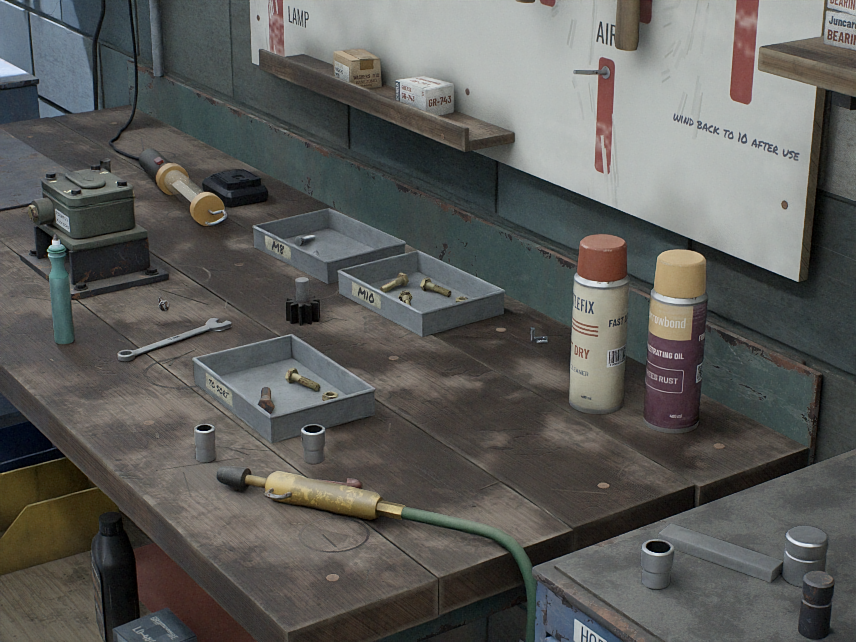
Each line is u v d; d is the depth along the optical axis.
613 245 1.876
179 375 2.041
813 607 1.397
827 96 1.742
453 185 2.386
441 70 2.278
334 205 2.665
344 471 1.801
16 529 2.916
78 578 2.922
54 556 2.976
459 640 2.656
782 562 1.508
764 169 1.792
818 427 1.862
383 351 2.112
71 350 2.112
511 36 2.126
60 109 3.663
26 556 2.945
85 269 2.305
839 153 1.749
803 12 1.694
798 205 1.760
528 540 1.661
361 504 1.683
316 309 2.198
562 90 2.061
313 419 1.885
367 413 1.927
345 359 2.088
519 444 1.863
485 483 1.776
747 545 1.560
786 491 1.661
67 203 2.282
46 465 3.070
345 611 1.536
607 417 1.931
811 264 1.816
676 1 1.851
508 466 1.812
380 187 2.531
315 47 2.559
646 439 1.876
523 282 2.264
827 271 1.798
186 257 2.441
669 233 2.003
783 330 1.876
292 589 1.572
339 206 2.652
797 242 1.773
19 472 3.044
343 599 1.555
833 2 1.517
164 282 2.344
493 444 1.863
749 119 1.794
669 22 1.868
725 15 1.791
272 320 2.210
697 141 1.872
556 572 1.521
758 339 1.918
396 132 2.486
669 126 1.907
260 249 2.469
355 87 2.321
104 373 2.045
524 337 2.157
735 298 1.932
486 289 2.249
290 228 2.512
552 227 2.202
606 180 2.026
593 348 1.907
